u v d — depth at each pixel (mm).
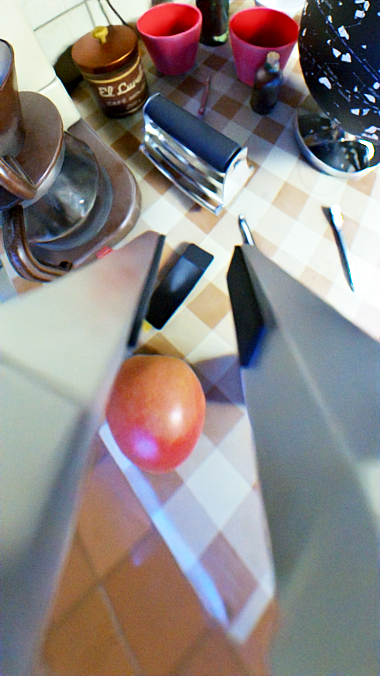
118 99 340
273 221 196
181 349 113
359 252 131
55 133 167
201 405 56
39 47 260
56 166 163
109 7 456
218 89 372
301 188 214
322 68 163
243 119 316
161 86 407
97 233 200
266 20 367
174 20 449
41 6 367
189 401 57
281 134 279
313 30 175
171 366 82
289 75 354
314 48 172
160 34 460
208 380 85
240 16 370
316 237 164
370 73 120
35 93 208
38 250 189
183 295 153
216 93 367
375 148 197
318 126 253
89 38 354
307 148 236
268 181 235
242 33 384
